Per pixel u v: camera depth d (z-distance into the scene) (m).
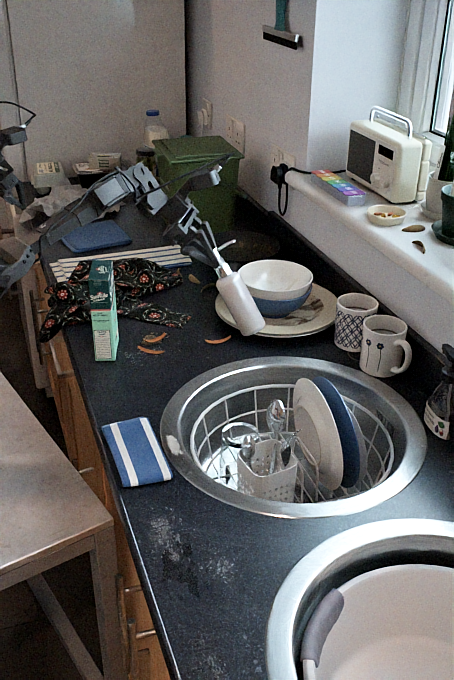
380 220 1.426
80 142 2.406
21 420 1.440
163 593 0.916
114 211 2.141
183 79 2.421
